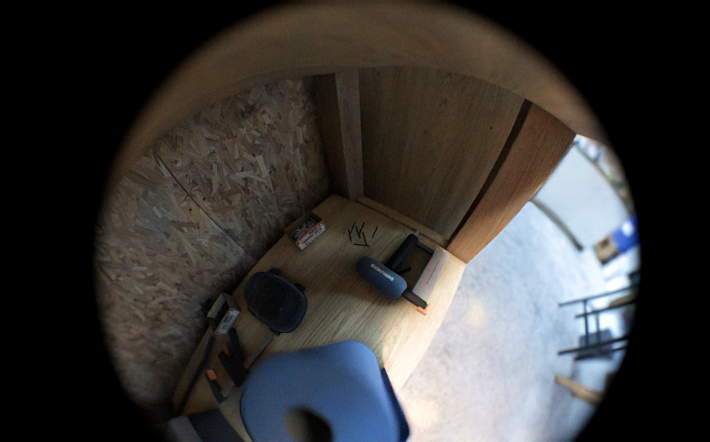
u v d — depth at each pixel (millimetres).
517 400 290
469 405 346
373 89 286
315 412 104
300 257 427
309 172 457
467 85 151
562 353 296
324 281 391
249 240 401
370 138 470
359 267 354
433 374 438
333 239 454
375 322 339
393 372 282
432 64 79
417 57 66
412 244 401
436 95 221
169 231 155
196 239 234
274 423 59
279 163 343
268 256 433
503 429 229
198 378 211
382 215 496
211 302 340
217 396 190
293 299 321
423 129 336
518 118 97
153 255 127
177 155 100
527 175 136
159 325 153
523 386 317
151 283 129
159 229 128
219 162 198
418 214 646
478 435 253
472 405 343
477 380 396
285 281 357
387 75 225
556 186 631
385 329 331
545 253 667
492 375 392
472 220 294
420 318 339
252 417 58
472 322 520
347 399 74
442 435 294
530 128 79
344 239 452
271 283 320
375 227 471
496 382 371
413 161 456
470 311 542
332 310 354
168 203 130
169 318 189
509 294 559
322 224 439
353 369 89
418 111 292
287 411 67
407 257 418
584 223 494
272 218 441
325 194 594
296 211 517
